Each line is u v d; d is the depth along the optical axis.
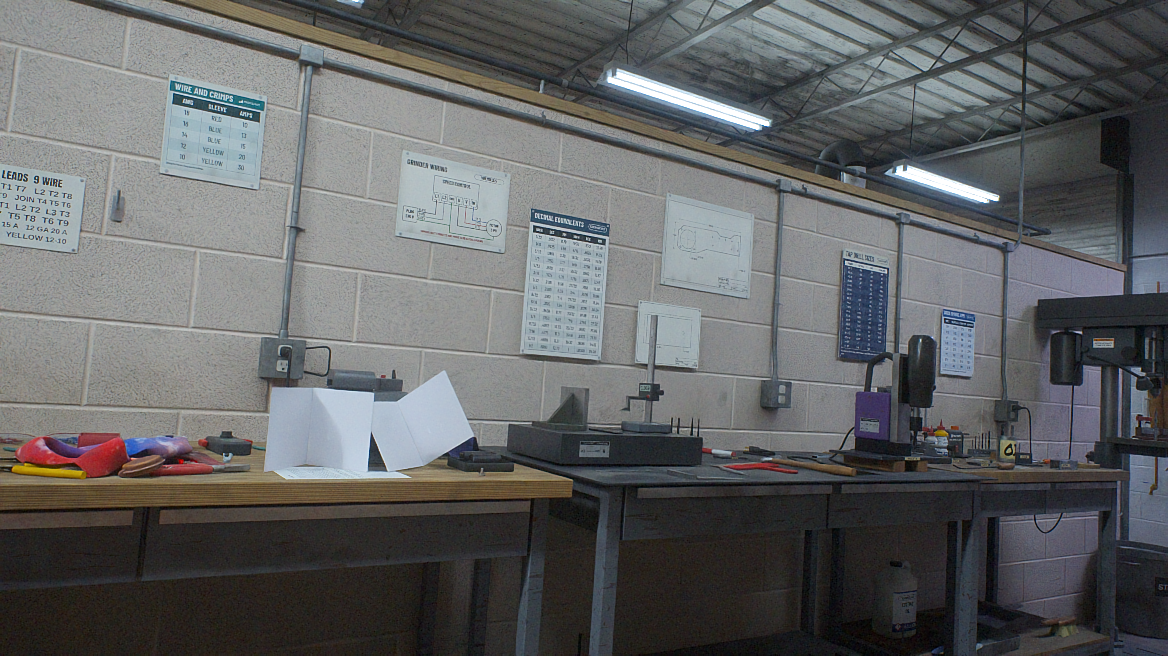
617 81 4.350
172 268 1.876
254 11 1.984
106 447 1.267
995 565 3.562
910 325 3.410
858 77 5.970
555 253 2.437
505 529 1.592
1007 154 6.539
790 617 2.963
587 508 1.812
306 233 2.047
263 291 1.986
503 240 2.352
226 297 1.939
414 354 2.195
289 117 2.032
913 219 3.444
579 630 2.461
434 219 2.235
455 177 2.274
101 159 1.805
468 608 2.261
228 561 1.314
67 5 1.778
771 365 2.948
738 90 6.381
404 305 2.184
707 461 2.290
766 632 2.894
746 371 2.878
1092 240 6.285
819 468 2.199
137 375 1.831
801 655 2.632
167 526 1.267
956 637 2.572
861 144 7.300
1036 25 4.983
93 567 1.211
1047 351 4.016
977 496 2.403
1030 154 6.370
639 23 5.248
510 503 1.571
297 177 2.022
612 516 1.674
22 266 1.719
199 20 1.924
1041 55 5.393
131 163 1.837
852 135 7.171
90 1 1.803
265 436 1.978
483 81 2.324
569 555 2.448
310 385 2.041
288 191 2.028
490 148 2.342
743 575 2.840
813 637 2.840
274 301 1.999
